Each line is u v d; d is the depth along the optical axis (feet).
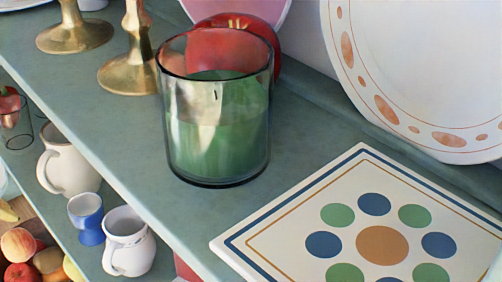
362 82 1.422
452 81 1.226
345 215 1.112
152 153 1.338
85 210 2.344
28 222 3.697
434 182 1.249
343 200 1.149
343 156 1.273
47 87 1.602
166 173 1.276
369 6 1.336
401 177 1.210
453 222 1.090
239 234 1.069
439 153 1.290
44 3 2.055
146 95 1.560
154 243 2.169
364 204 1.139
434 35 1.218
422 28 1.237
